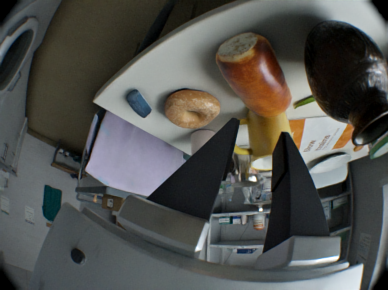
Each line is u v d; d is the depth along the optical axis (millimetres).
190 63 202
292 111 277
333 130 310
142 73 217
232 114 304
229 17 134
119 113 307
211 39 165
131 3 581
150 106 289
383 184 359
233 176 401
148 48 191
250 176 380
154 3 607
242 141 401
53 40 629
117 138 621
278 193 78
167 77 226
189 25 151
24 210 1348
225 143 84
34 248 1195
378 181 461
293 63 178
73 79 1069
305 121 294
